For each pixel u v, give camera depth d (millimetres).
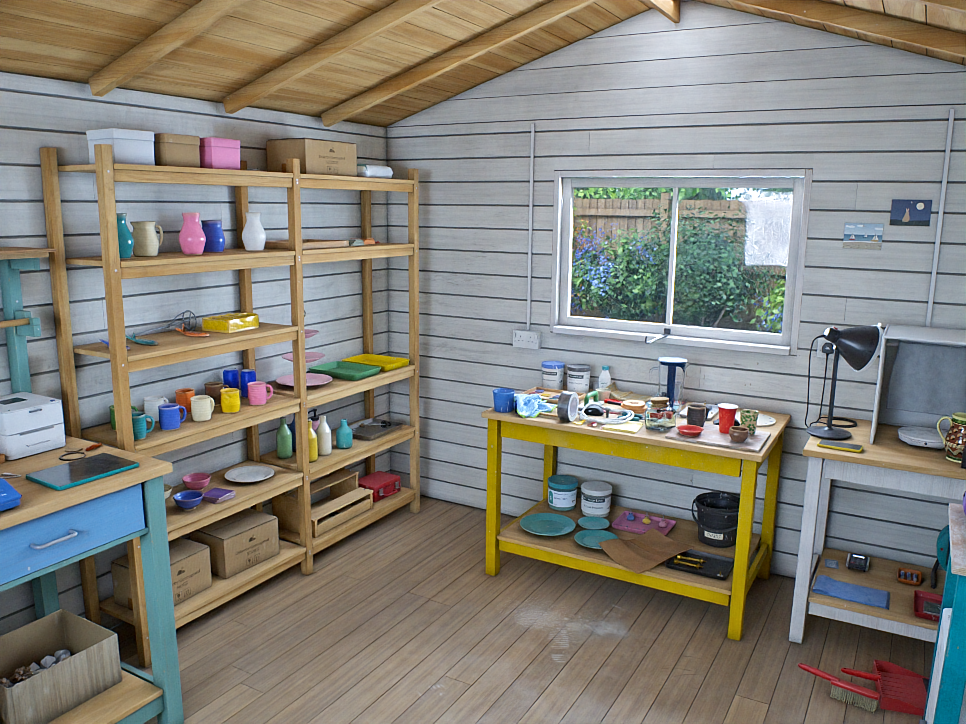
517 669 2868
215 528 3305
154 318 3118
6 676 2439
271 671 2830
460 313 4251
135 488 2279
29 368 2687
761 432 3146
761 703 2672
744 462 2938
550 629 3148
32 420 2379
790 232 3386
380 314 4428
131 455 2415
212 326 3176
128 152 2625
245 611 3251
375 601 3355
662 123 3543
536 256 3969
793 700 2688
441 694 2713
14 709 2167
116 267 2558
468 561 3751
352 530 3854
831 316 3326
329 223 3968
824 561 3324
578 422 3291
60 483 2126
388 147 4300
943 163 3024
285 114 3616
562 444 3326
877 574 3203
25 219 2617
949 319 3105
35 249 2416
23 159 2586
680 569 3225
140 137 2652
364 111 3923
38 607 2756
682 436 3079
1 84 2493
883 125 3105
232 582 3207
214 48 2761
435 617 3230
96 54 2564
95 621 2974
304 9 2645
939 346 3055
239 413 3154
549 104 3796
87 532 2155
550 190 3870
